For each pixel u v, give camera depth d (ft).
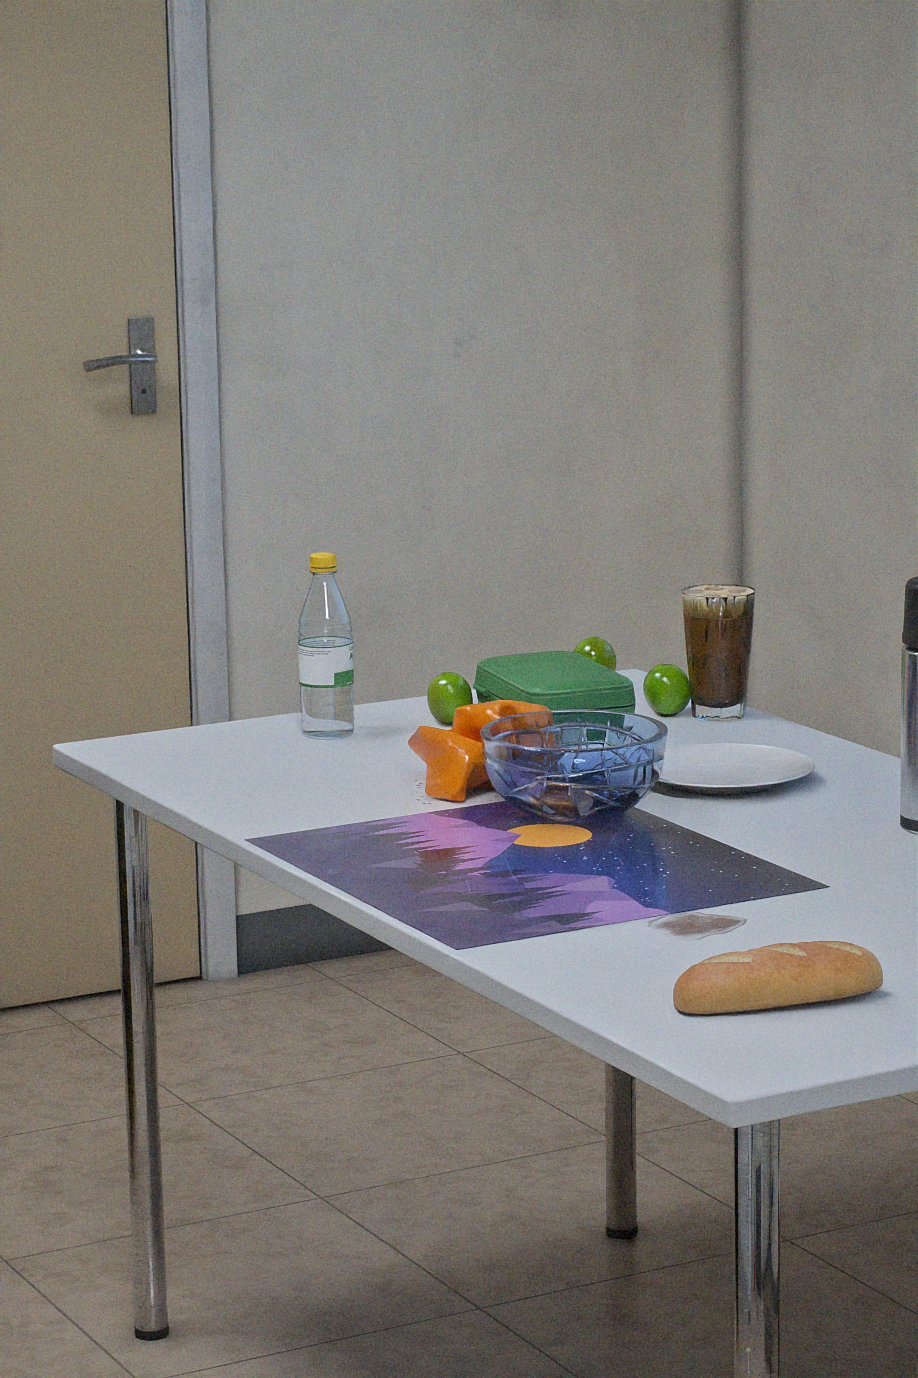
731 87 19.292
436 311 18.683
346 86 18.208
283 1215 15.281
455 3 18.417
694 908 11.161
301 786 12.865
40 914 18.227
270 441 18.361
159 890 18.524
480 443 18.948
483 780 12.643
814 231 18.835
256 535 18.419
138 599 18.174
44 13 17.380
